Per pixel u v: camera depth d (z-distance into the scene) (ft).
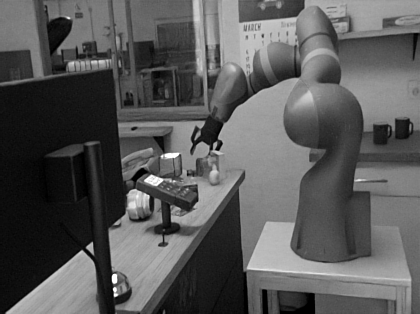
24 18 11.536
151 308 3.740
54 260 3.183
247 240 11.005
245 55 10.237
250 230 10.940
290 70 6.151
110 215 3.901
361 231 4.962
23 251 2.892
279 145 10.395
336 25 9.226
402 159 8.067
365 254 4.960
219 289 6.023
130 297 3.744
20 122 2.867
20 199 2.865
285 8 9.841
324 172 4.920
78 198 3.076
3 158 2.732
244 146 10.616
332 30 5.898
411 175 8.144
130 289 3.762
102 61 40.252
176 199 4.788
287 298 9.944
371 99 9.712
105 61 40.238
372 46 9.530
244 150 10.633
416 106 9.513
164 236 4.852
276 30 9.968
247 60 10.245
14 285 2.821
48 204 3.119
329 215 4.903
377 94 9.665
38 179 3.022
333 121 4.746
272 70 6.165
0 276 2.714
